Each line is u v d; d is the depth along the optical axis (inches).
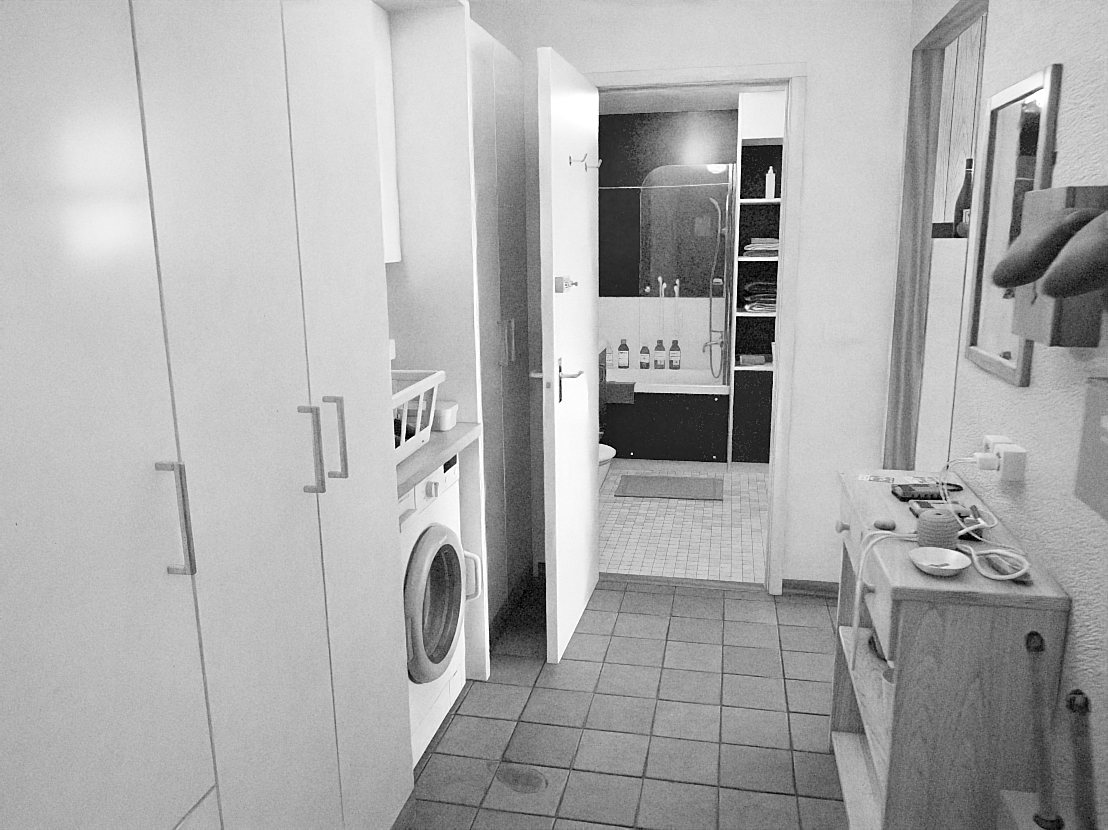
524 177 129.47
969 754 60.21
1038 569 60.95
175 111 44.41
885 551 64.90
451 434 97.20
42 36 35.63
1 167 33.87
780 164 203.86
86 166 38.40
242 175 50.73
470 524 106.71
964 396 84.15
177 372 45.35
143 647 43.31
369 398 69.91
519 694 107.66
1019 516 67.24
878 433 128.25
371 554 71.31
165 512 44.73
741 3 119.47
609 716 102.43
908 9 115.27
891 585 58.80
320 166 60.29
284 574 57.18
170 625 45.41
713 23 120.79
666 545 159.13
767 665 114.12
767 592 137.29
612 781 90.10
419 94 96.47
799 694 106.69
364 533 69.78
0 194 33.88
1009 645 57.96
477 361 102.42
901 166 119.60
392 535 75.71
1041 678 49.29
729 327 198.45
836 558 133.70
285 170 55.60
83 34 37.89
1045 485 61.96
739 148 190.38
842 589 90.30
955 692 59.45
